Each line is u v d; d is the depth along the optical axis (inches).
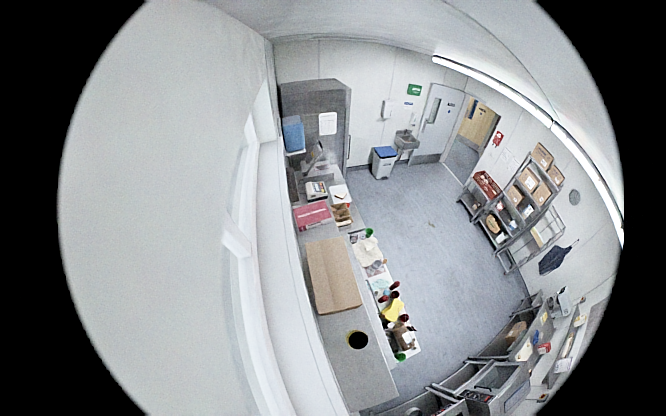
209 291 4.02
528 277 73.94
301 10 8.26
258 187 31.98
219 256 5.42
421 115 119.37
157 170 2.62
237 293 19.71
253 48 14.61
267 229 26.46
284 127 50.44
